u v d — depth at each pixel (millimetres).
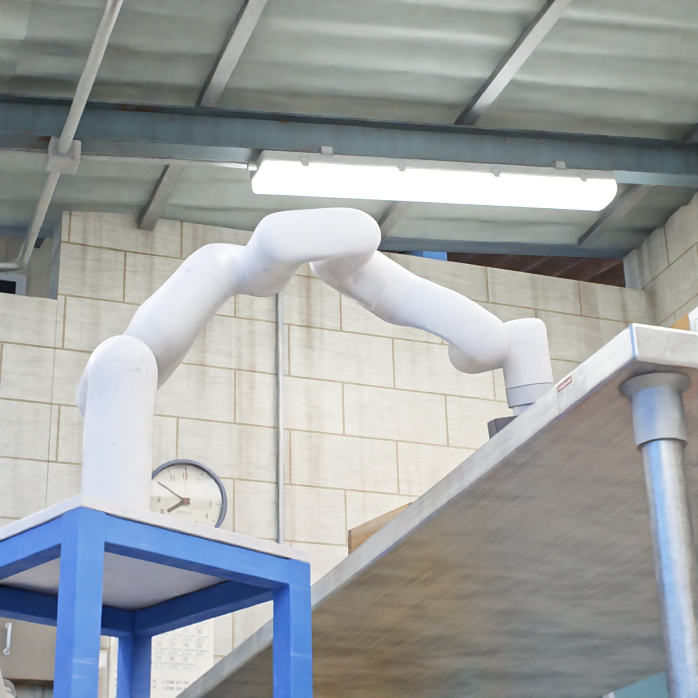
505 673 2579
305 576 2021
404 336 5690
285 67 4766
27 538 1863
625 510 1782
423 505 1813
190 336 2194
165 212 5530
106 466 2046
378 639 2333
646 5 4679
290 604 1988
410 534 1849
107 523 1817
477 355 2284
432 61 4799
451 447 5573
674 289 6031
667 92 5177
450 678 2604
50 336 5194
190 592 2153
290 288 5599
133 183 5305
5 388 5065
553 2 4508
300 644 1976
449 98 5017
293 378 5457
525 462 1623
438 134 5090
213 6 4357
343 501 5335
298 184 4798
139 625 2214
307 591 2015
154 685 4845
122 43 4456
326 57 4677
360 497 5364
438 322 2282
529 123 5295
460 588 2077
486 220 5980
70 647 1731
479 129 5120
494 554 1933
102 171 5130
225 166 4748
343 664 2484
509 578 2037
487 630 2299
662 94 5254
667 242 6125
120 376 2094
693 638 1322
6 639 4658
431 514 1788
